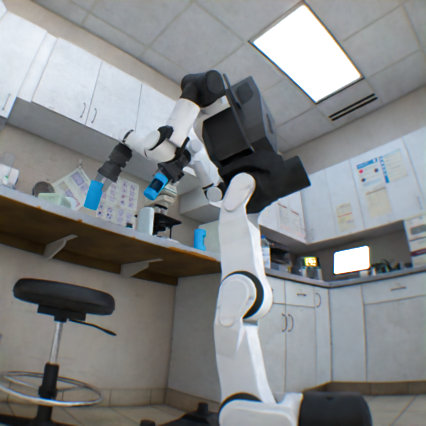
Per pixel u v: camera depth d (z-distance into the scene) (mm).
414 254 1641
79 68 1871
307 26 2151
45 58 1774
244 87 1119
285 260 2272
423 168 1932
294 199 2832
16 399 1231
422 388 1217
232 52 2522
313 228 2698
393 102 2592
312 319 1832
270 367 1442
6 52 1608
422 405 999
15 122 1788
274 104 2992
